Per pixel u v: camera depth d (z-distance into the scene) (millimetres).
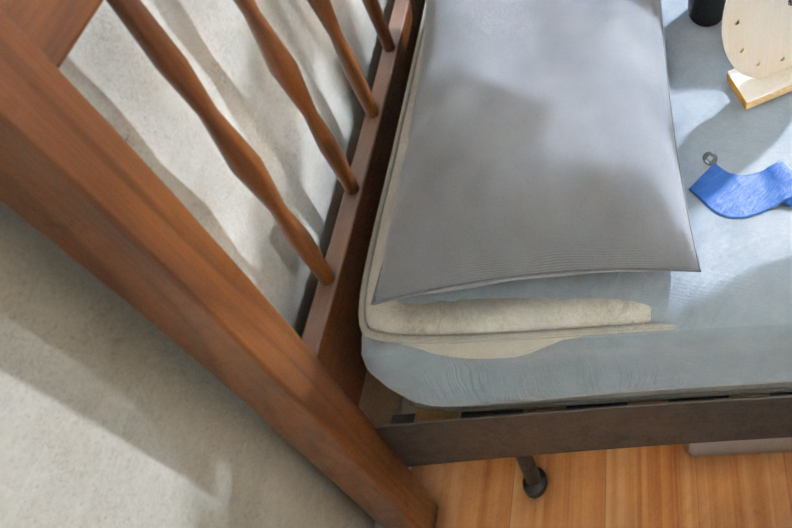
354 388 987
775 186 1005
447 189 848
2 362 570
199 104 707
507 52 963
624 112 910
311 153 1013
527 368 963
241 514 836
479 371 958
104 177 564
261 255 883
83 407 634
